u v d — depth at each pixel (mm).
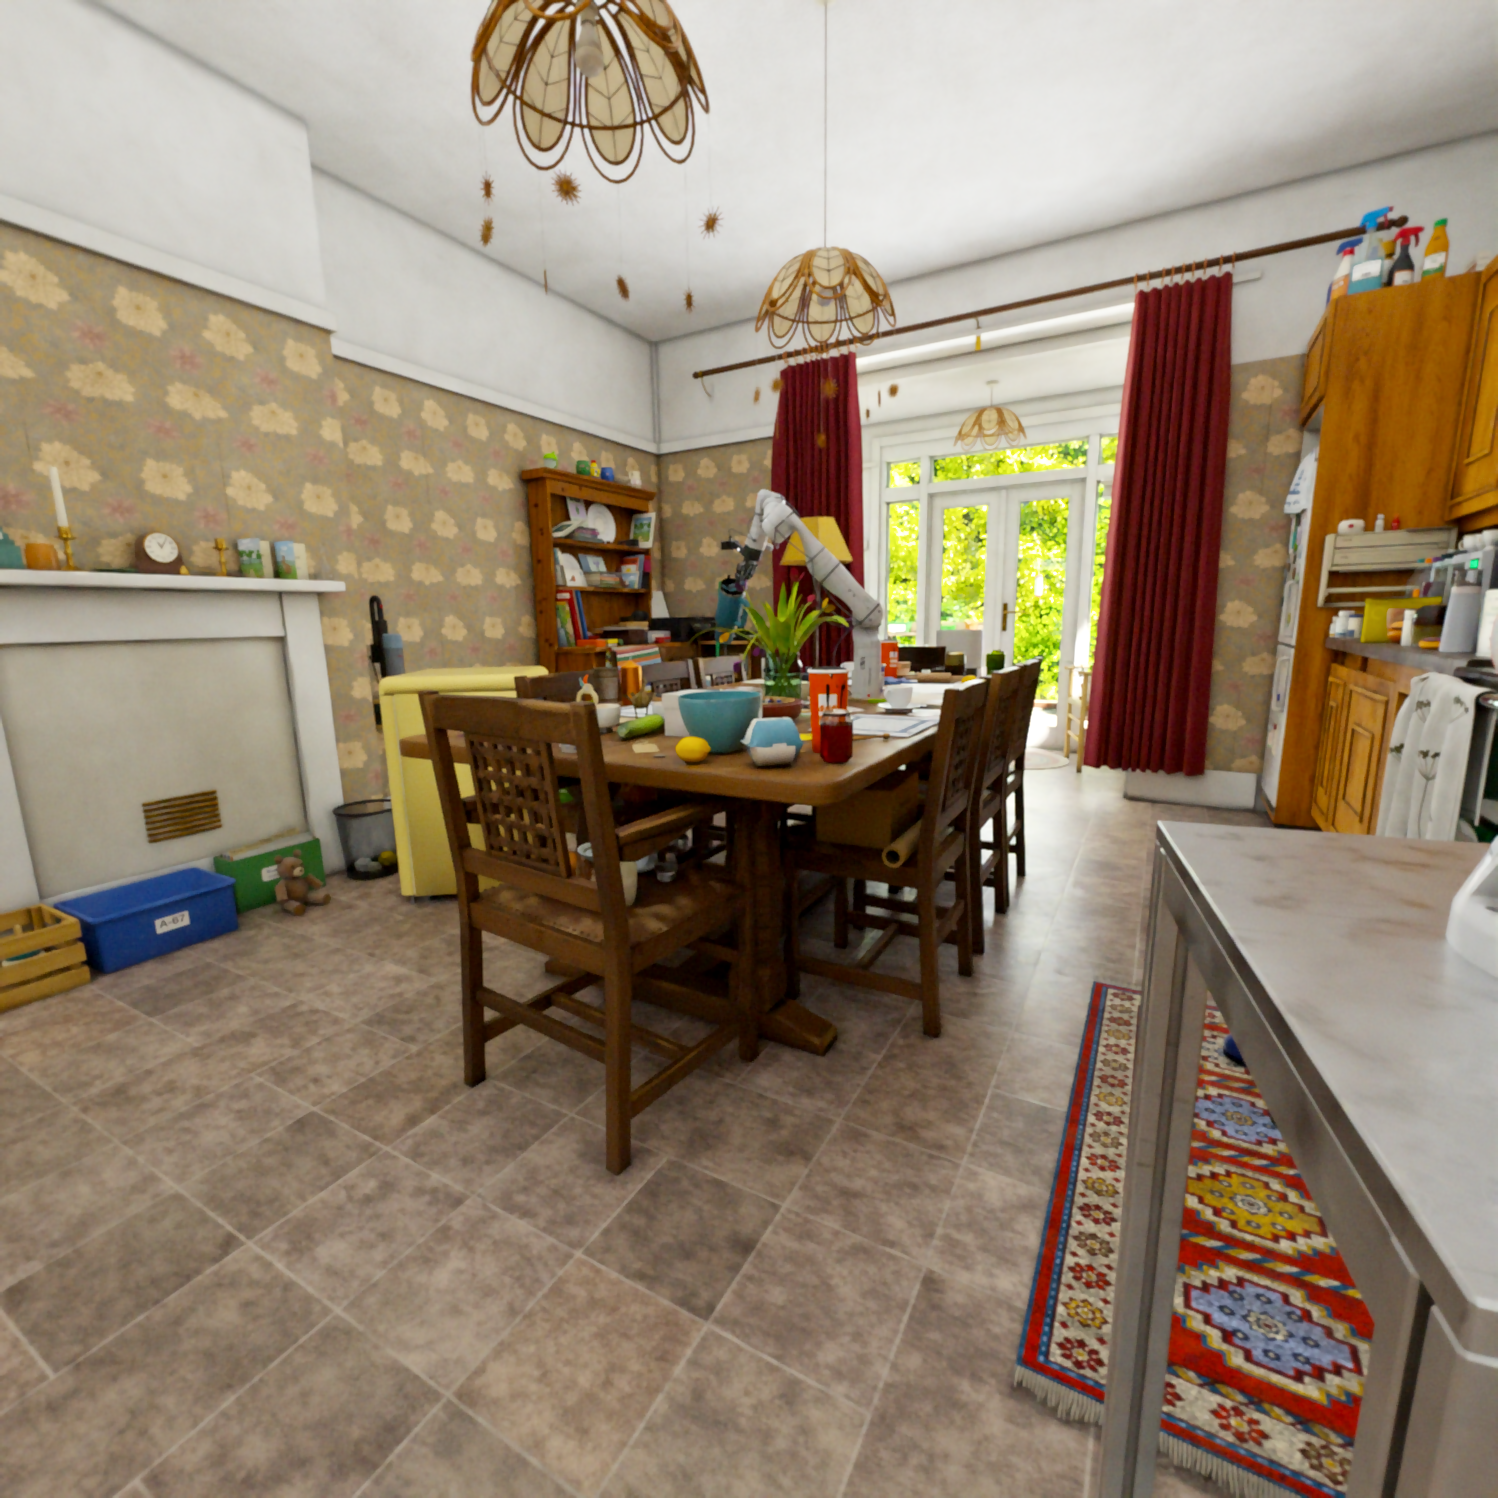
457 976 2160
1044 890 2749
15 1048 1827
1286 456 3485
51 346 2224
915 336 4226
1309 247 3319
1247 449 3554
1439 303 2739
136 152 2366
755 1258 1188
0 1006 1993
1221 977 410
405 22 2344
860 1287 1133
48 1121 1552
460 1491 876
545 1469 897
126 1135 1505
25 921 2225
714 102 2731
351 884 2947
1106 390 4969
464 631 3909
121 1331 1084
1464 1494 190
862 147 3008
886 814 1826
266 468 2773
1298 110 2833
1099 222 3619
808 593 4666
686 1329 1071
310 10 2291
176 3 2257
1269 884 458
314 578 2960
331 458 2982
